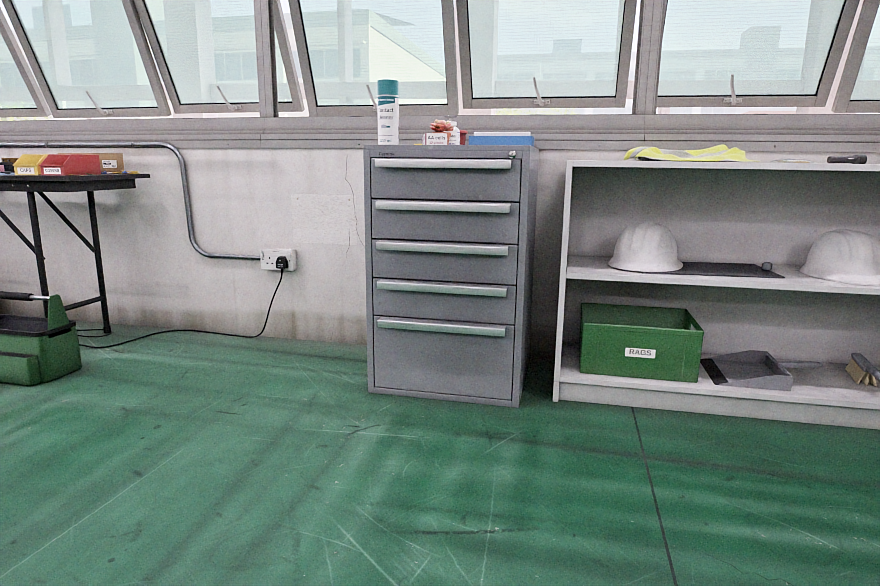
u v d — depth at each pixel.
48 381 1.940
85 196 2.531
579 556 1.108
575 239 2.059
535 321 2.201
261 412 1.731
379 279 1.791
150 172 2.431
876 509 1.263
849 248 1.646
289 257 2.321
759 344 1.997
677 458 1.483
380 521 1.211
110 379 1.974
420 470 1.415
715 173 1.909
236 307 2.482
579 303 2.106
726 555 1.112
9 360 1.892
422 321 1.773
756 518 1.230
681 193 1.947
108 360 2.161
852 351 1.934
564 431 1.628
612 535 1.172
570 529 1.191
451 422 1.679
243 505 1.261
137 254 2.536
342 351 2.295
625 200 1.992
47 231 2.619
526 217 1.648
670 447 1.540
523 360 1.873
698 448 1.536
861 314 1.903
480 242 1.695
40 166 2.032
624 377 1.805
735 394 1.700
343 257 2.319
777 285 1.614
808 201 1.865
